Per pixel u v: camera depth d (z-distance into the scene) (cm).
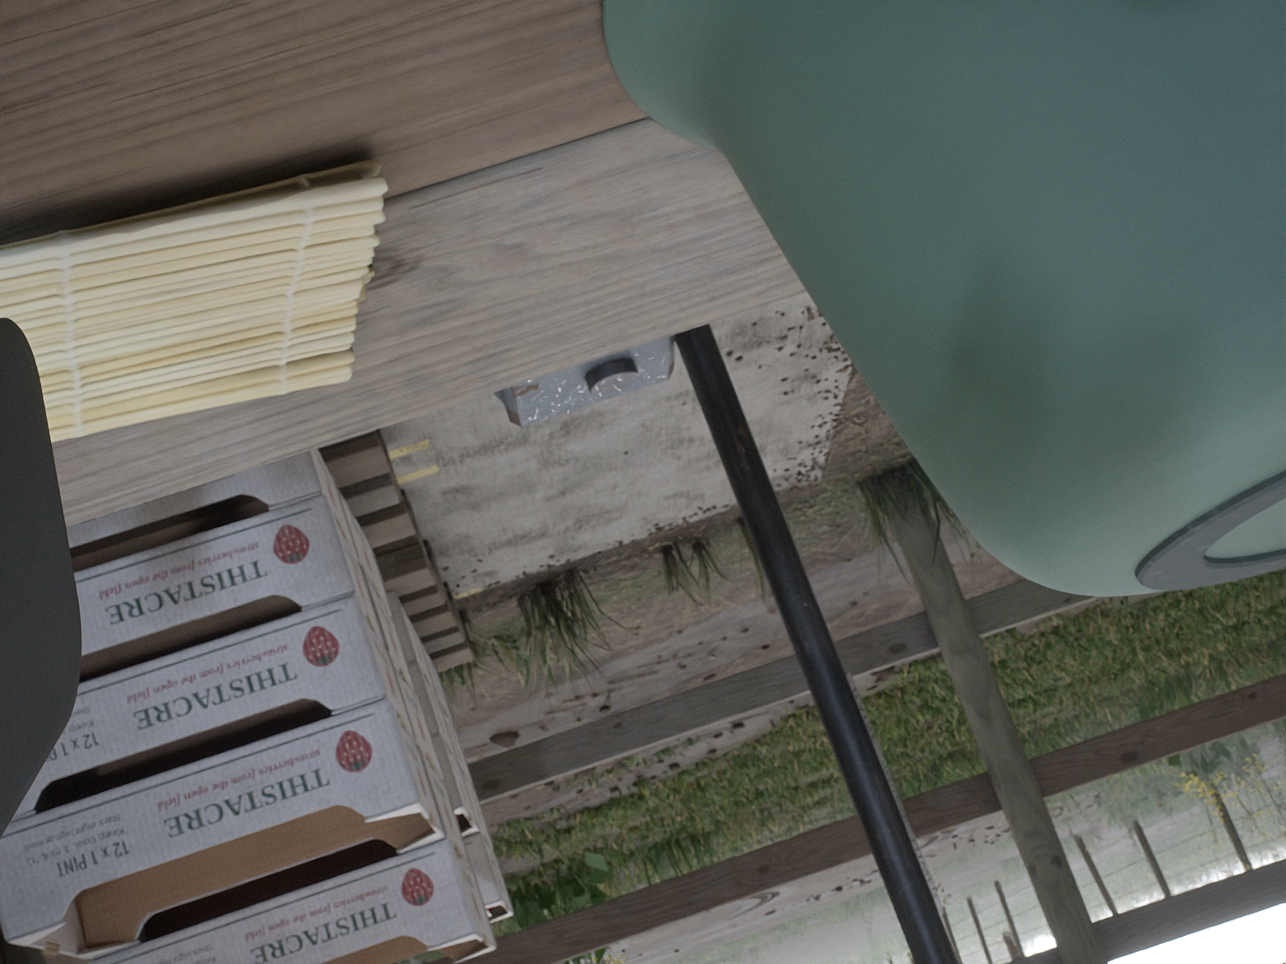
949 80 37.2
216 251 47.1
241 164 45.9
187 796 235.2
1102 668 907.7
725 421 173.8
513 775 442.2
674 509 417.0
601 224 55.6
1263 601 856.3
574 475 371.0
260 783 235.7
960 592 445.8
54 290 46.7
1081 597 451.9
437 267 54.7
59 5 38.1
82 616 240.3
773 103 41.3
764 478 172.9
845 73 39.0
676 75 45.1
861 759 166.6
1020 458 39.2
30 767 10.5
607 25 44.7
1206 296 35.2
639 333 64.7
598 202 54.1
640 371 179.6
